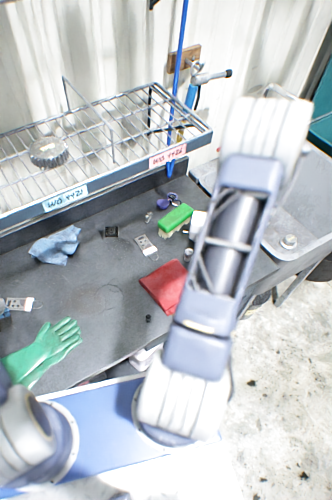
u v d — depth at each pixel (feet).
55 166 2.474
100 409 1.885
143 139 3.604
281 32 3.451
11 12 2.163
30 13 2.175
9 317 3.196
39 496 1.787
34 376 2.886
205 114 3.808
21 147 2.942
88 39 2.533
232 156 1.172
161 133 3.684
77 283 3.378
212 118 3.920
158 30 2.760
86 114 2.772
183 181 4.106
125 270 3.449
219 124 4.067
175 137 3.847
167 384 1.270
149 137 3.638
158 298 3.188
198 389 1.255
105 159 3.557
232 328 1.221
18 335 3.099
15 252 3.592
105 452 1.773
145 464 1.856
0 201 3.211
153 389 1.268
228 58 3.344
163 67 3.054
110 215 3.841
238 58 3.424
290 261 3.660
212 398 1.238
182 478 1.819
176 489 1.793
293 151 1.091
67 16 2.343
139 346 3.025
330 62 3.784
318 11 3.480
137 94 2.908
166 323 3.136
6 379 1.363
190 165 4.385
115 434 1.817
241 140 1.144
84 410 1.884
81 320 3.167
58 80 2.656
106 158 3.552
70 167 3.336
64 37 2.427
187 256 3.385
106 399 1.912
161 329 3.106
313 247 3.560
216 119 3.953
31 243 3.651
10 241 3.482
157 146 3.809
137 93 3.126
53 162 2.413
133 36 2.692
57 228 3.703
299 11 3.360
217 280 1.230
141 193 3.992
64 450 1.593
